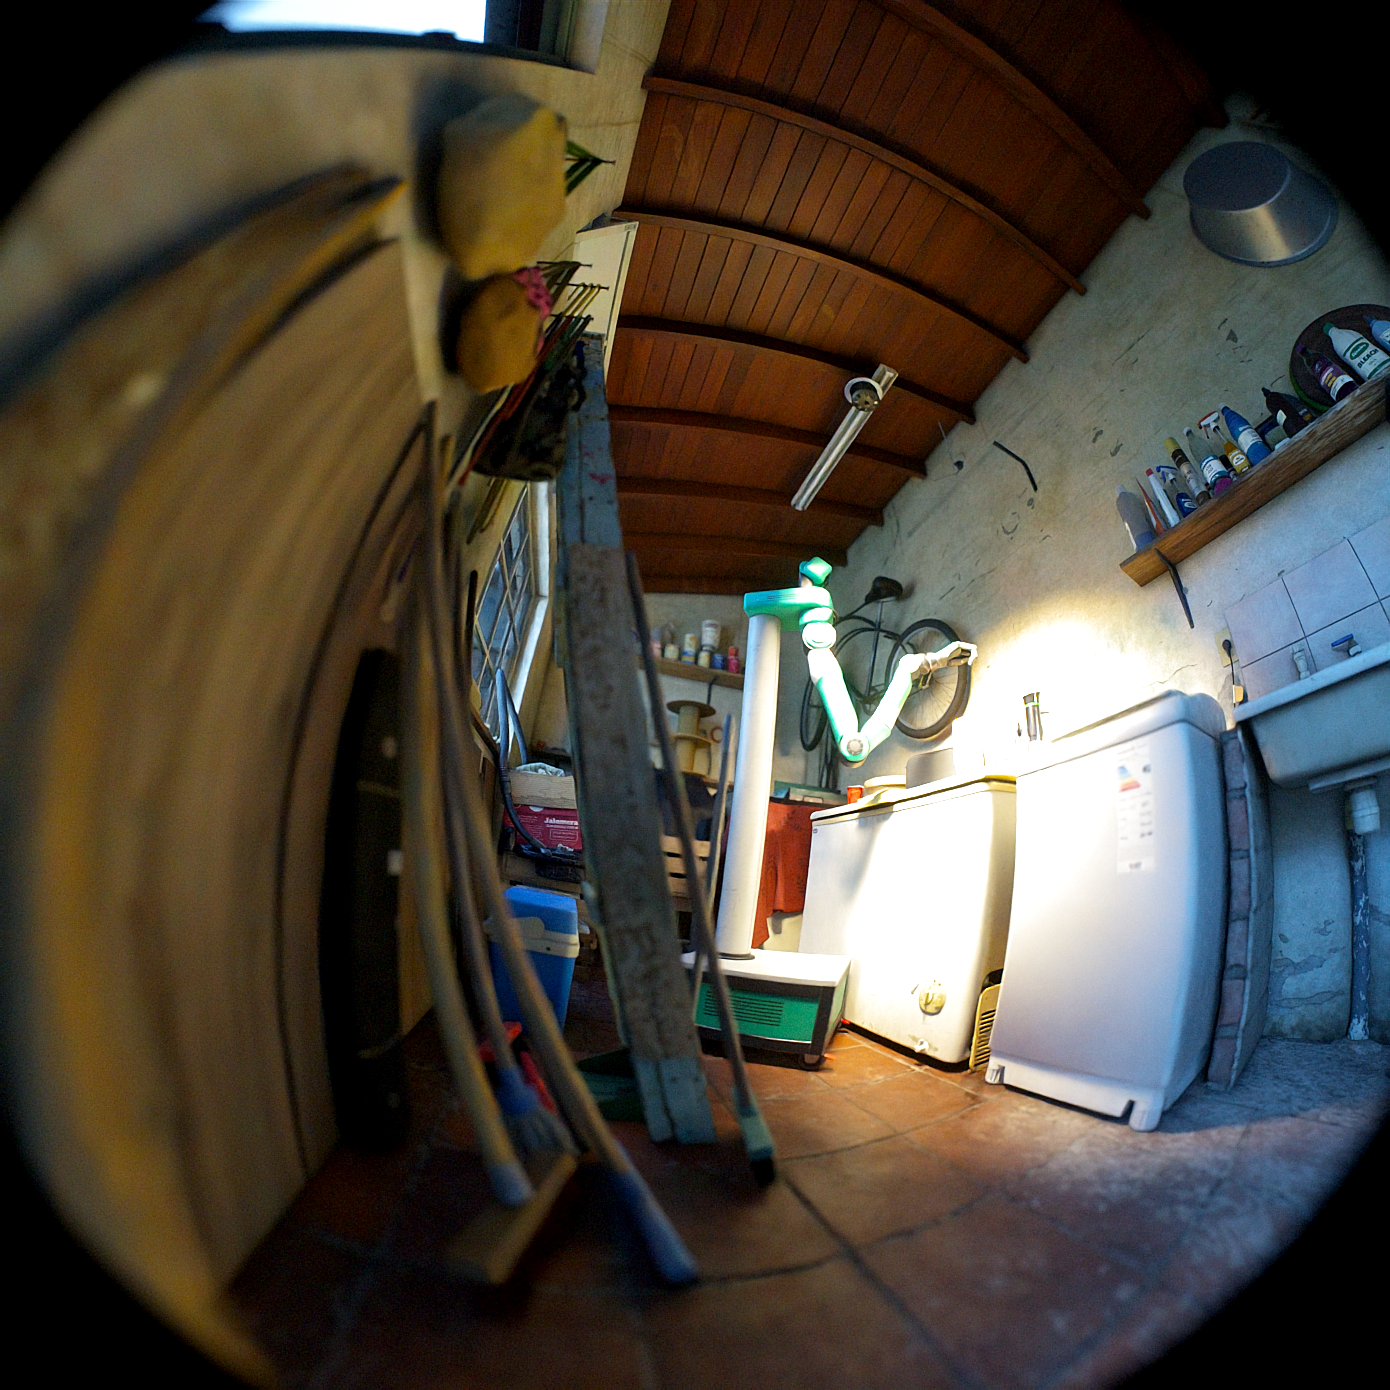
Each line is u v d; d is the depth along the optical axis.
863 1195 0.385
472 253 0.388
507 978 1.079
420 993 0.944
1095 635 1.383
